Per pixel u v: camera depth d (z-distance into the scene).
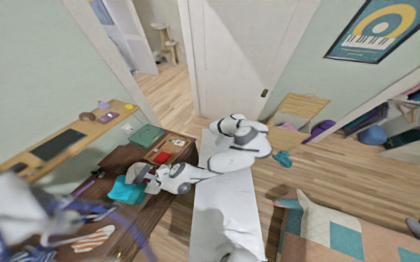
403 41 0.923
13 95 0.527
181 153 1.069
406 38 0.907
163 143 1.125
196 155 1.473
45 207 0.269
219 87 1.715
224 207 0.842
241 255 0.447
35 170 0.551
